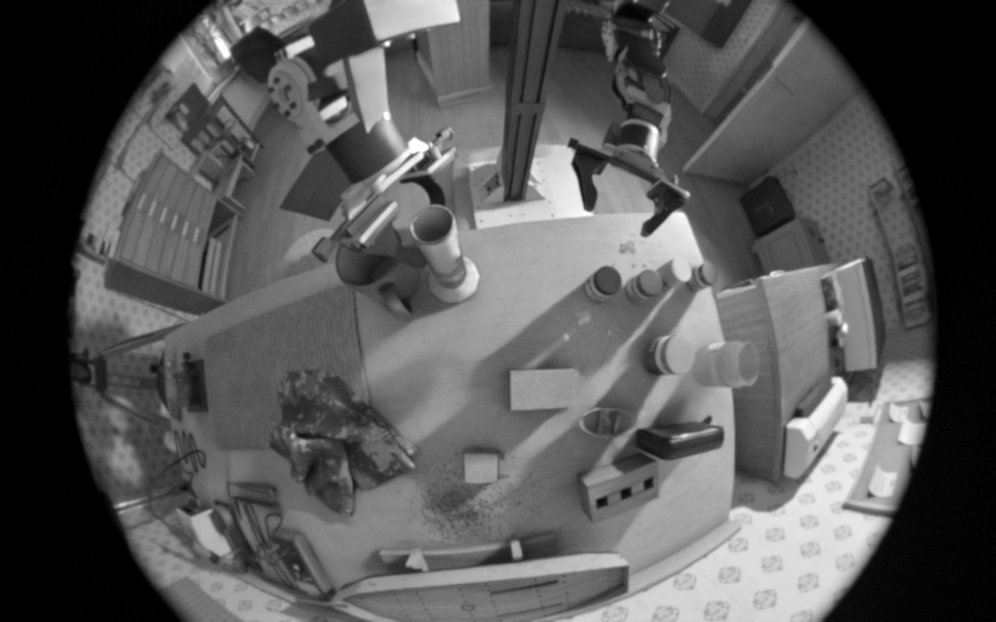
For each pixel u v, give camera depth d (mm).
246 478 282
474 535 299
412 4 53
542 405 298
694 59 1155
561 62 1484
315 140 124
